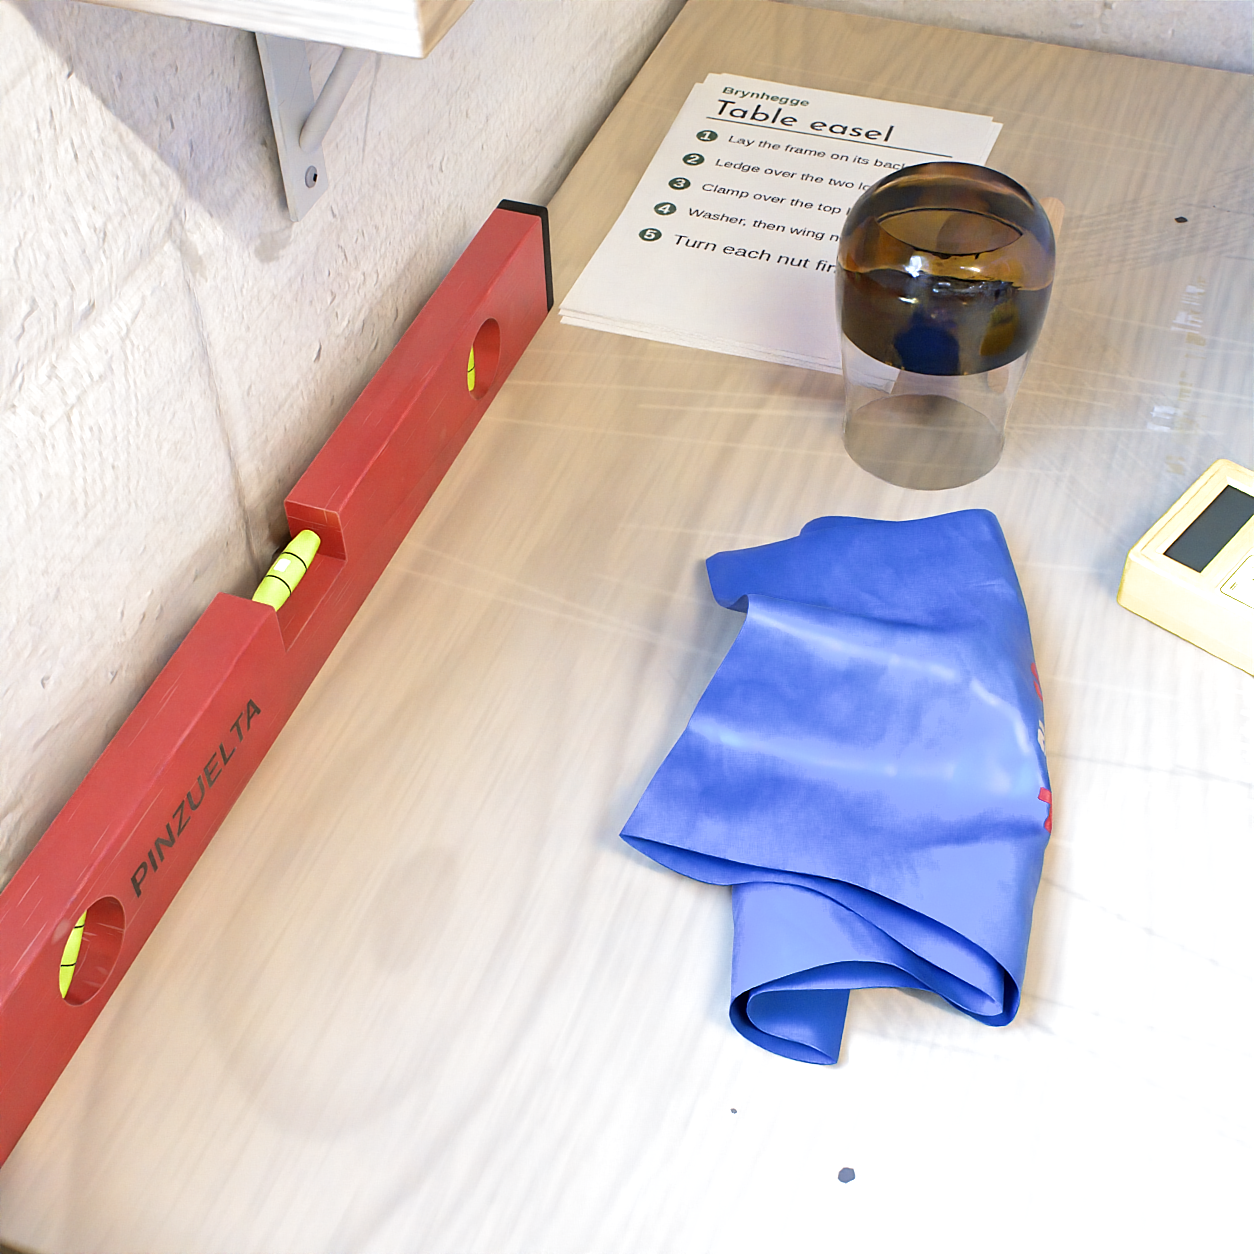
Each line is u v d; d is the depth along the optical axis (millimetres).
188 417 609
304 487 641
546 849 592
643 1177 512
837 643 583
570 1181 512
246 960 566
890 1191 507
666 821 569
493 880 584
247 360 643
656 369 763
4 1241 505
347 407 729
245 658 589
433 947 567
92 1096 535
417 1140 522
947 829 579
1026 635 622
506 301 738
